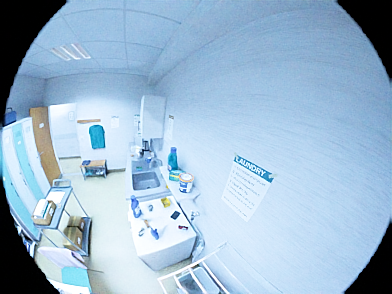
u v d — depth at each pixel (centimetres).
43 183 64.0
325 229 16.1
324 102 18.4
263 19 23.8
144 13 35.9
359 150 10.4
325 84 16.5
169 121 130.2
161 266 81.1
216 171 63.4
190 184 74.0
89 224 95.2
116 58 104.6
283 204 31.3
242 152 47.6
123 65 137.0
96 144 198.2
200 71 69.7
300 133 26.6
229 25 36.1
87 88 143.3
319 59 15.0
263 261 33.5
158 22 50.0
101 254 70.4
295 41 18.8
